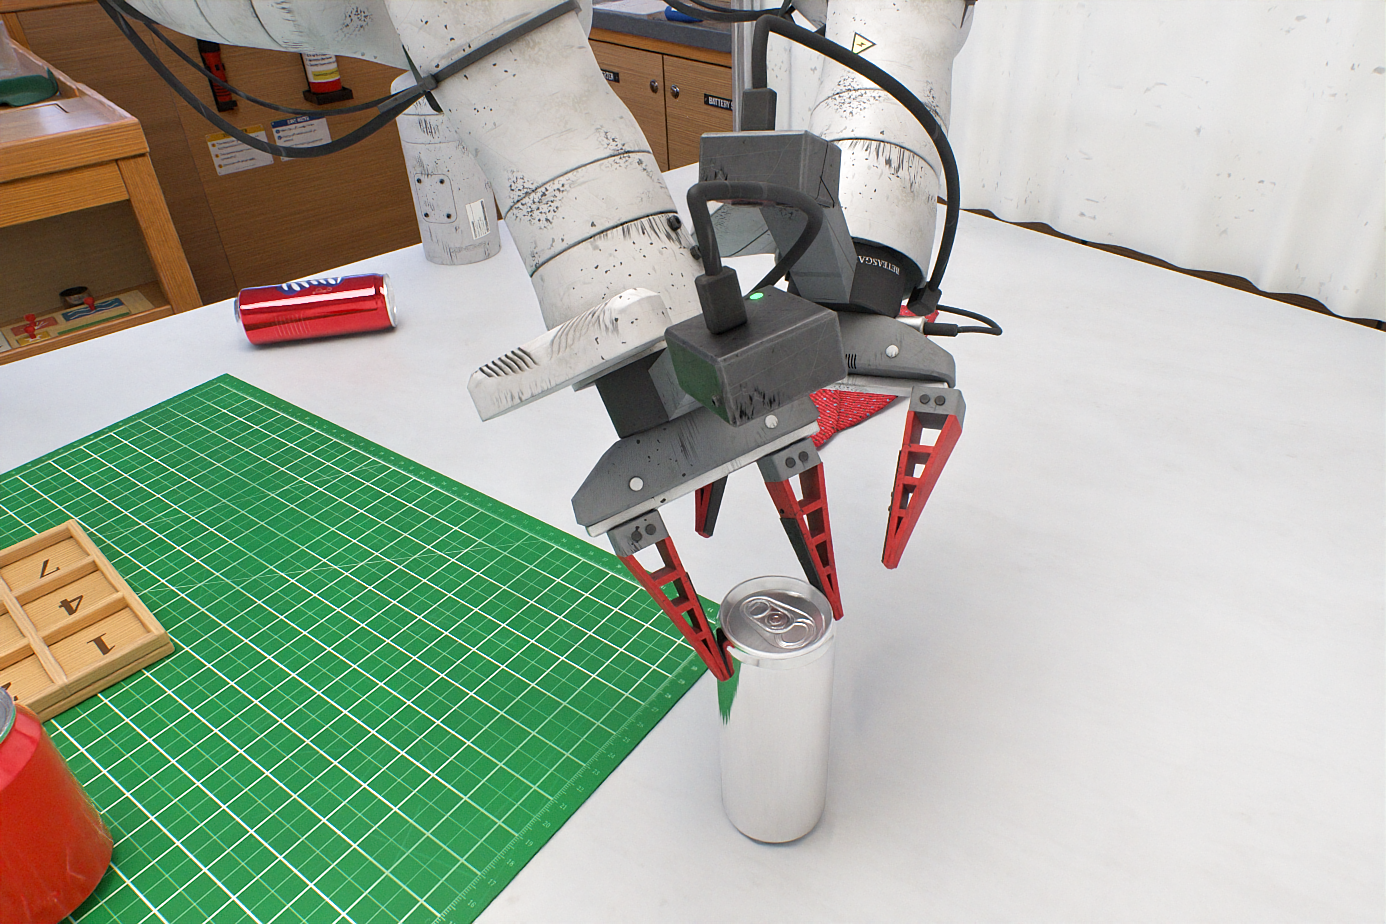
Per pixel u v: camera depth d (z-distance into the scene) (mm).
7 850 399
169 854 466
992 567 623
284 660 574
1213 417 764
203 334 968
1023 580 611
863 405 791
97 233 1565
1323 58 848
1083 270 1016
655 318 326
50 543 663
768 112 346
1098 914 425
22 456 785
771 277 395
